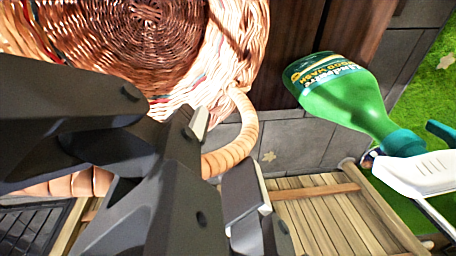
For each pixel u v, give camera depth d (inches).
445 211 114.56
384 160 7.59
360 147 68.97
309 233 54.89
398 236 53.35
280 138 61.34
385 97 57.09
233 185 3.91
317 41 13.98
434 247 154.75
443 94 59.55
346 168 71.26
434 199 103.07
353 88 10.49
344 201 62.79
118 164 2.05
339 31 13.63
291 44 13.75
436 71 54.12
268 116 55.49
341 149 68.31
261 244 2.68
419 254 48.37
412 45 48.05
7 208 64.54
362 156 71.05
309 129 60.60
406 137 7.79
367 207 61.23
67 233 51.45
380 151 69.53
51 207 59.19
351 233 55.00
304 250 51.63
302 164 70.54
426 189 6.66
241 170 4.13
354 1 12.60
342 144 66.79
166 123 2.53
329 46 14.18
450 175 6.52
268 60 14.23
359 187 65.24
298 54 14.25
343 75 11.20
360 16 13.21
